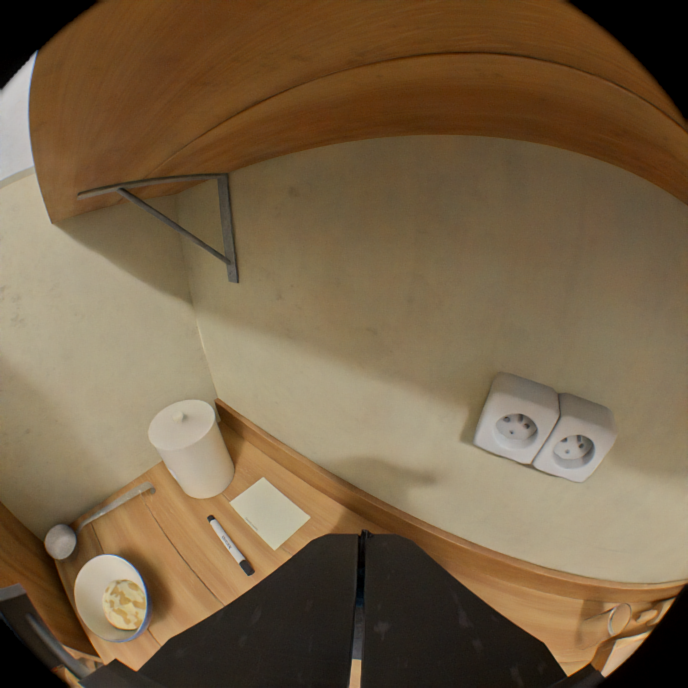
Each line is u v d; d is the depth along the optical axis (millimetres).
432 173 171
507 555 273
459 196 168
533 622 194
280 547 376
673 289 80
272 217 286
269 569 339
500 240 164
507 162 134
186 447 378
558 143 95
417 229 200
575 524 193
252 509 438
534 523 232
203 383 581
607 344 136
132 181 201
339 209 233
